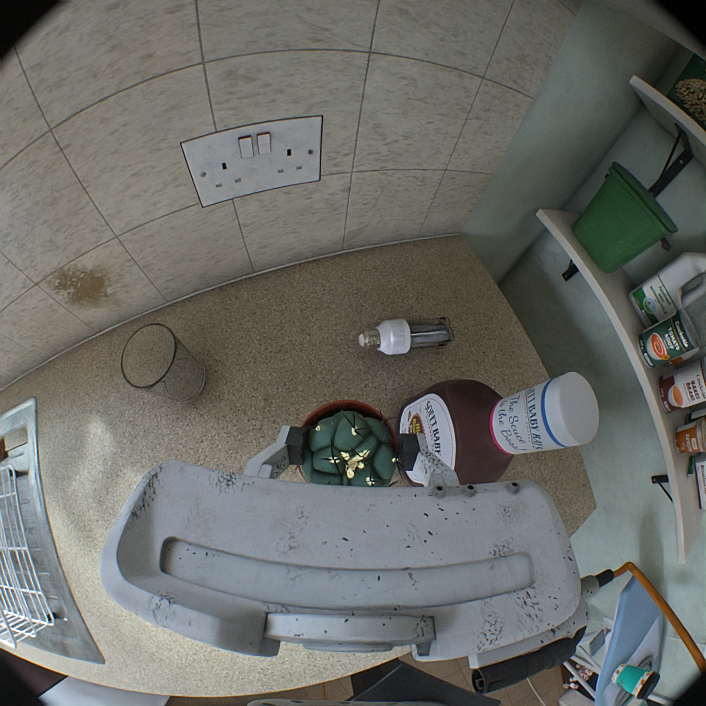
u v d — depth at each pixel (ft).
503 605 0.186
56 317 0.759
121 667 0.376
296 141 0.714
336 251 1.375
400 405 1.122
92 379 0.940
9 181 0.220
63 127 0.250
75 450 0.796
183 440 0.937
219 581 0.205
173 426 0.949
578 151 1.044
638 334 1.074
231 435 0.980
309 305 1.244
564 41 0.366
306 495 0.324
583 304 1.847
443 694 0.704
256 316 1.187
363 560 0.249
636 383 1.477
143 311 1.099
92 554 0.629
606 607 1.560
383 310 1.286
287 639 0.175
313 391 1.095
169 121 0.455
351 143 0.798
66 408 0.853
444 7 0.318
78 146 0.332
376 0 0.296
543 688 1.978
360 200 1.094
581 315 1.901
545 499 0.314
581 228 1.247
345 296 1.288
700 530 0.709
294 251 1.249
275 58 0.417
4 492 0.500
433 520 0.299
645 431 1.416
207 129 0.543
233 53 0.357
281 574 0.229
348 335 1.211
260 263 1.225
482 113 0.760
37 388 0.835
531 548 0.247
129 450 0.870
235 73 0.417
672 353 0.826
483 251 1.989
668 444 0.845
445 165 1.022
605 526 1.833
